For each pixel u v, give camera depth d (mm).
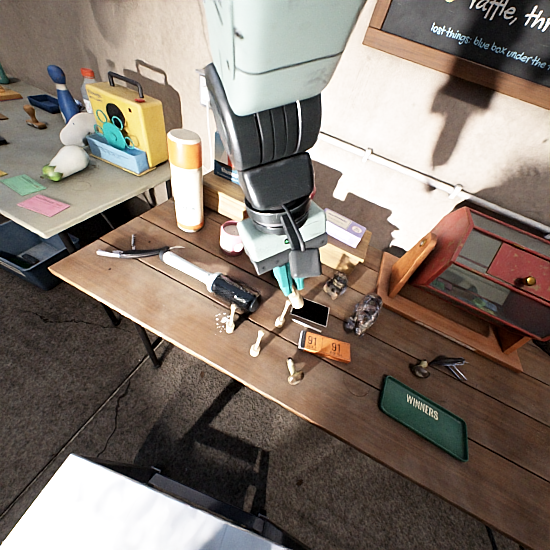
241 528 348
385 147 781
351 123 778
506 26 532
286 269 305
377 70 673
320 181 943
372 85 698
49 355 1090
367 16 616
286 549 344
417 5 565
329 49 110
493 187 732
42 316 1190
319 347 584
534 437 576
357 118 763
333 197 962
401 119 719
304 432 1119
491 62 573
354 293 755
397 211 894
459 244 563
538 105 579
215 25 110
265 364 543
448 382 621
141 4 810
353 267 756
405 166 792
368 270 846
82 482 341
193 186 651
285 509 934
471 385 631
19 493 811
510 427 578
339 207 979
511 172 693
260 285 690
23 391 985
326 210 779
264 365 541
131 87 1023
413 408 550
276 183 204
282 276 311
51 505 321
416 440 510
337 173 896
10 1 1001
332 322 662
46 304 1232
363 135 785
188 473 937
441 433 527
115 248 659
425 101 673
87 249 636
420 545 954
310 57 110
